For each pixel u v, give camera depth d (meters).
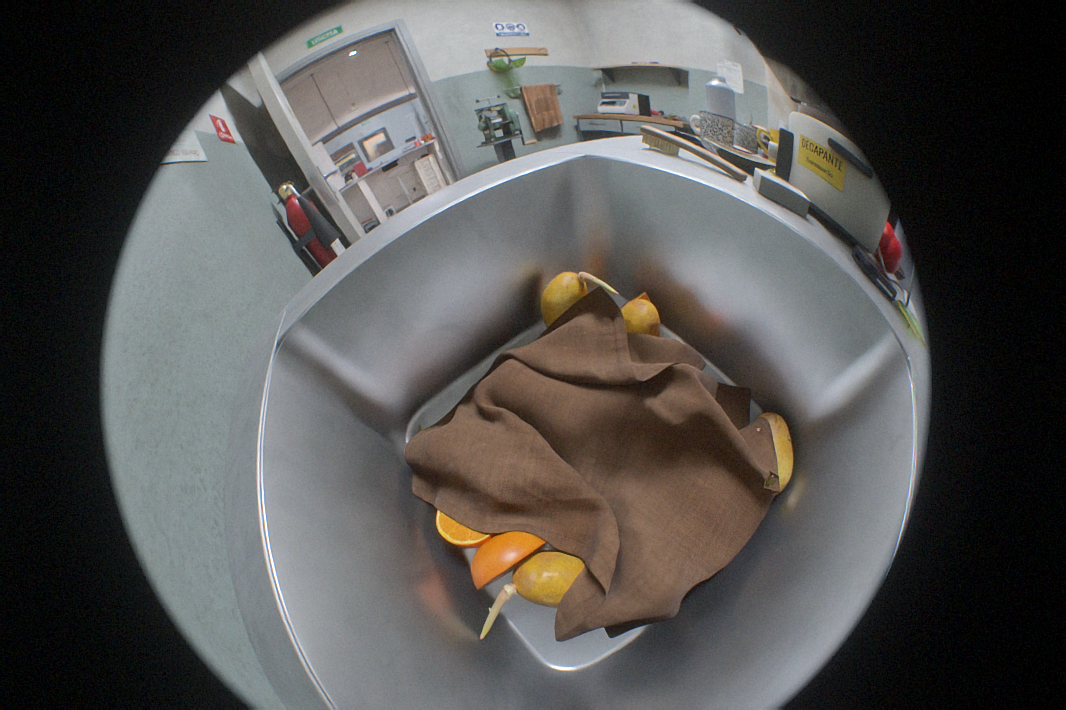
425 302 0.235
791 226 0.083
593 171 0.211
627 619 0.099
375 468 0.203
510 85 1.011
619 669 0.101
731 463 0.143
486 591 0.192
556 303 0.251
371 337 0.222
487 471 0.198
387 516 0.170
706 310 0.217
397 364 0.260
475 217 0.205
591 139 1.689
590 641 0.144
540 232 0.253
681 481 0.166
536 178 0.204
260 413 0.112
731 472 0.142
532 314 0.331
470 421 0.245
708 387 0.175
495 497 0.188
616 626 0.146
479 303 0.274
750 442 0.155
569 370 0.213
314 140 1.696
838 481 0.061
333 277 0.180
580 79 1.087
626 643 0.132
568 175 0.216
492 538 0.178
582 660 0.134
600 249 0.297
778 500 0.130
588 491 0.187
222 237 0.170
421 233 0.188
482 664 0.104
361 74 1.184
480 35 0.523
